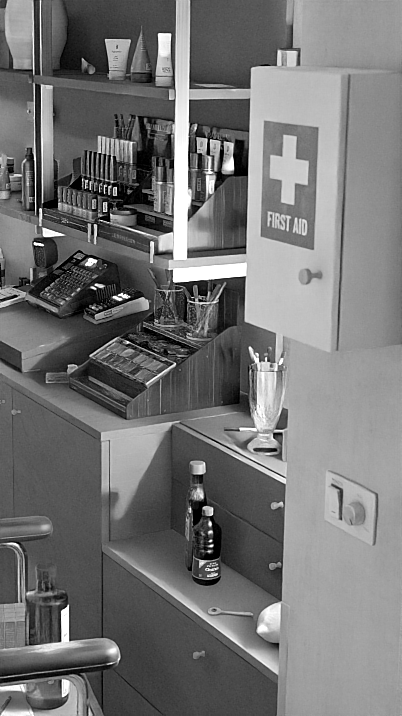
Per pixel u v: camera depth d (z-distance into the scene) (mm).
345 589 2025
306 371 2052
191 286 3366
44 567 2510
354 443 1964
